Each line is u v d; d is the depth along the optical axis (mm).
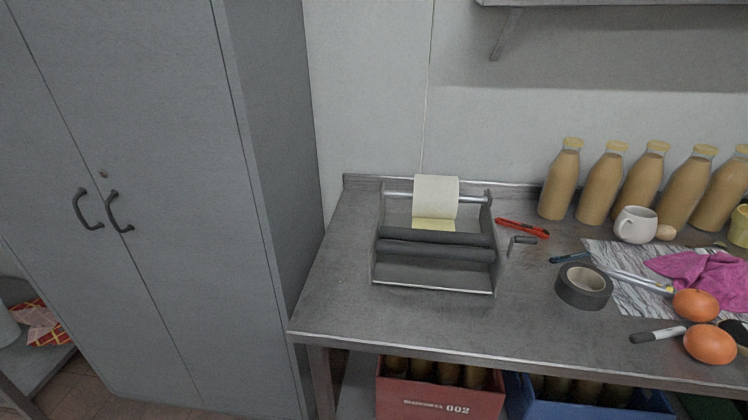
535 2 750
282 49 896
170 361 1329
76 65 735
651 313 812
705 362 692
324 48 1076
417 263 940
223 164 812
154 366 1368
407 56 1052
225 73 696
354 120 1185
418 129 1167
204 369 1322
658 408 1089
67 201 954
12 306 1775
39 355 1542
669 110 1022
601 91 1023
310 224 1246
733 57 931
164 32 670
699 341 688
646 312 815
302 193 1134
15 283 1911
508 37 891
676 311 797
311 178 1219
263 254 949
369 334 782
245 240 931
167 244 985
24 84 778
